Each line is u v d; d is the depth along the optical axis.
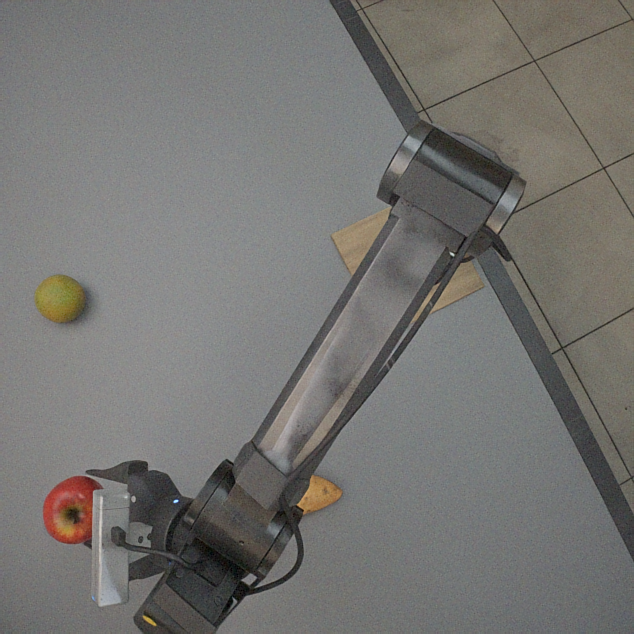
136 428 0.756
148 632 0.407
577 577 0.718
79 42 0.860
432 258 0.355
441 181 0.351
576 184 1.615
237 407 0.760
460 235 0.352
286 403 0.374
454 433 0.752
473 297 0.784
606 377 1.518
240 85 0.843
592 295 1.558
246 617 0.713
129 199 0.813
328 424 0.371
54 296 0.727
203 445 0.752
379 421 0.756
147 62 0.852
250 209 0.809
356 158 0.821
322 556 0.726
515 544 0.726
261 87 0.842
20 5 0.875
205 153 0.824
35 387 0.766
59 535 0.531
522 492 0.738
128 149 0.827
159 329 0.779
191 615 0.370
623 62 1.687
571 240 1.586
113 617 0.713
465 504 0.736
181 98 0.840
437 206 0.351
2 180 0.820
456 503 0.736
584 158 1.630
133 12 0.869
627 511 0.735
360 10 1.720
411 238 0.356
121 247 0.800
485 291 0.786
